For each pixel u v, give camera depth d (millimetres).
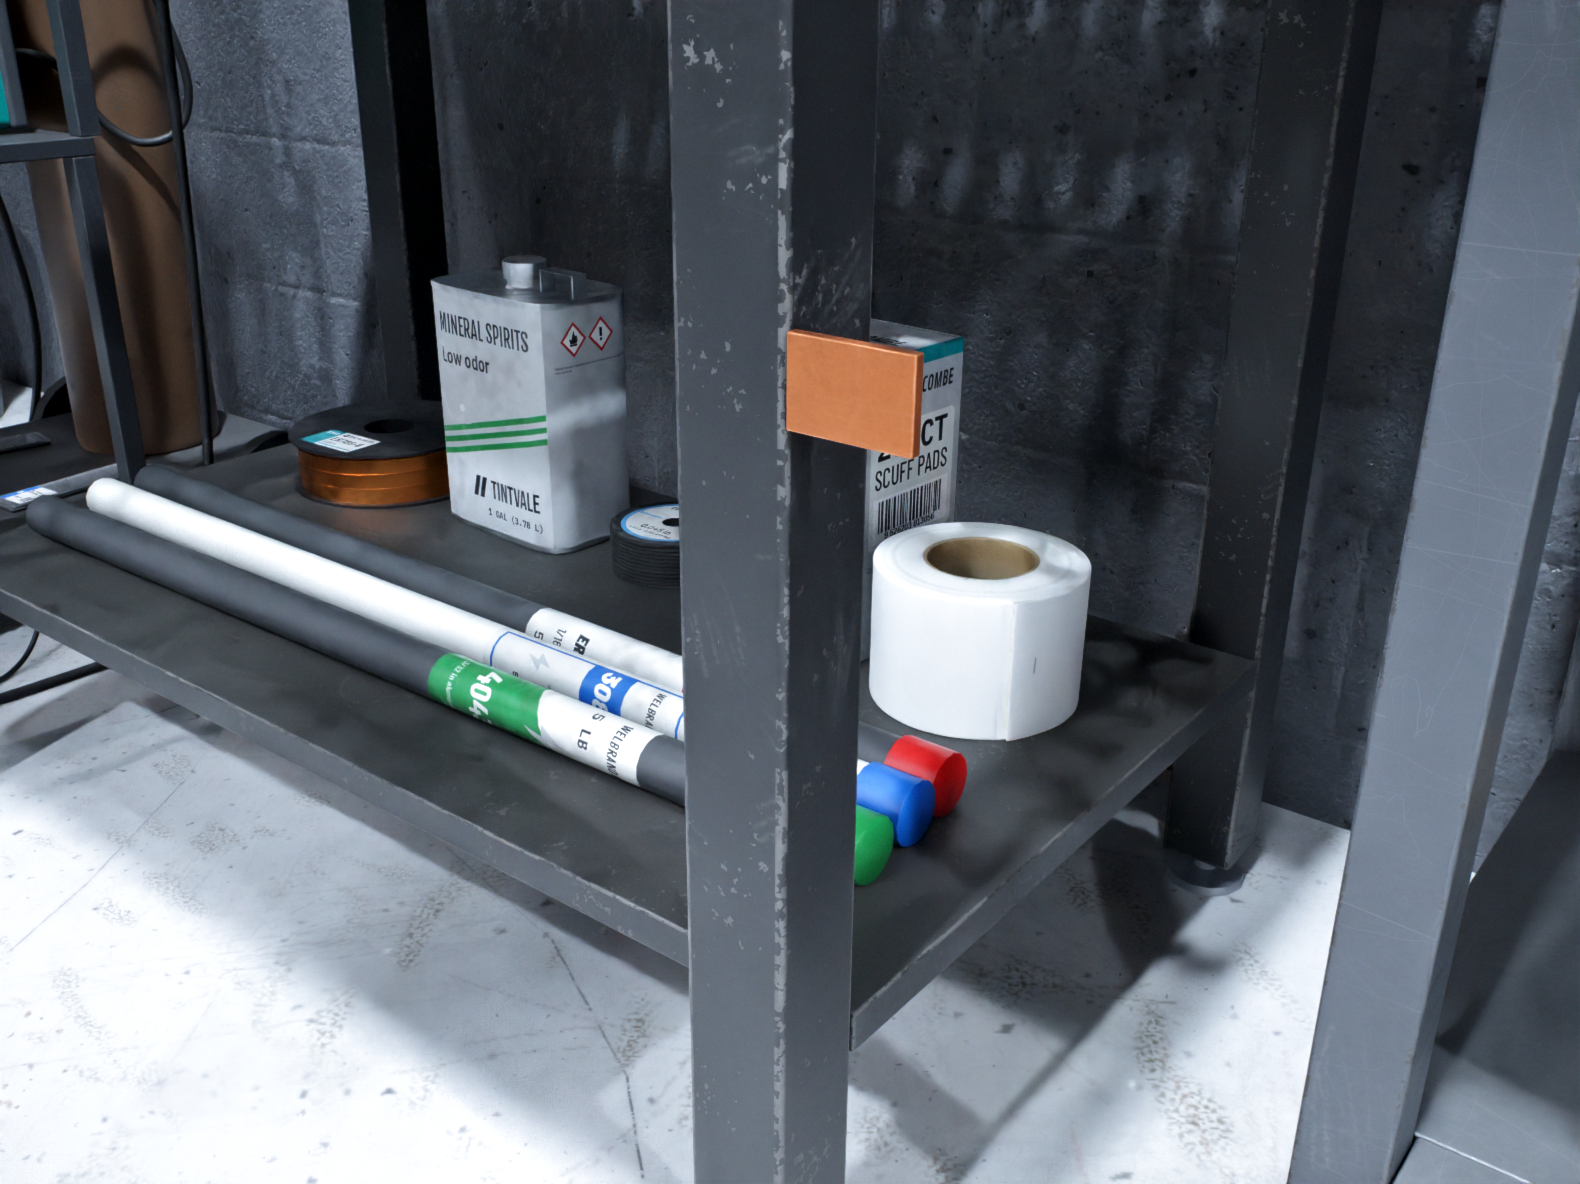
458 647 1112
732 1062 736
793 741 651
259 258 2125
